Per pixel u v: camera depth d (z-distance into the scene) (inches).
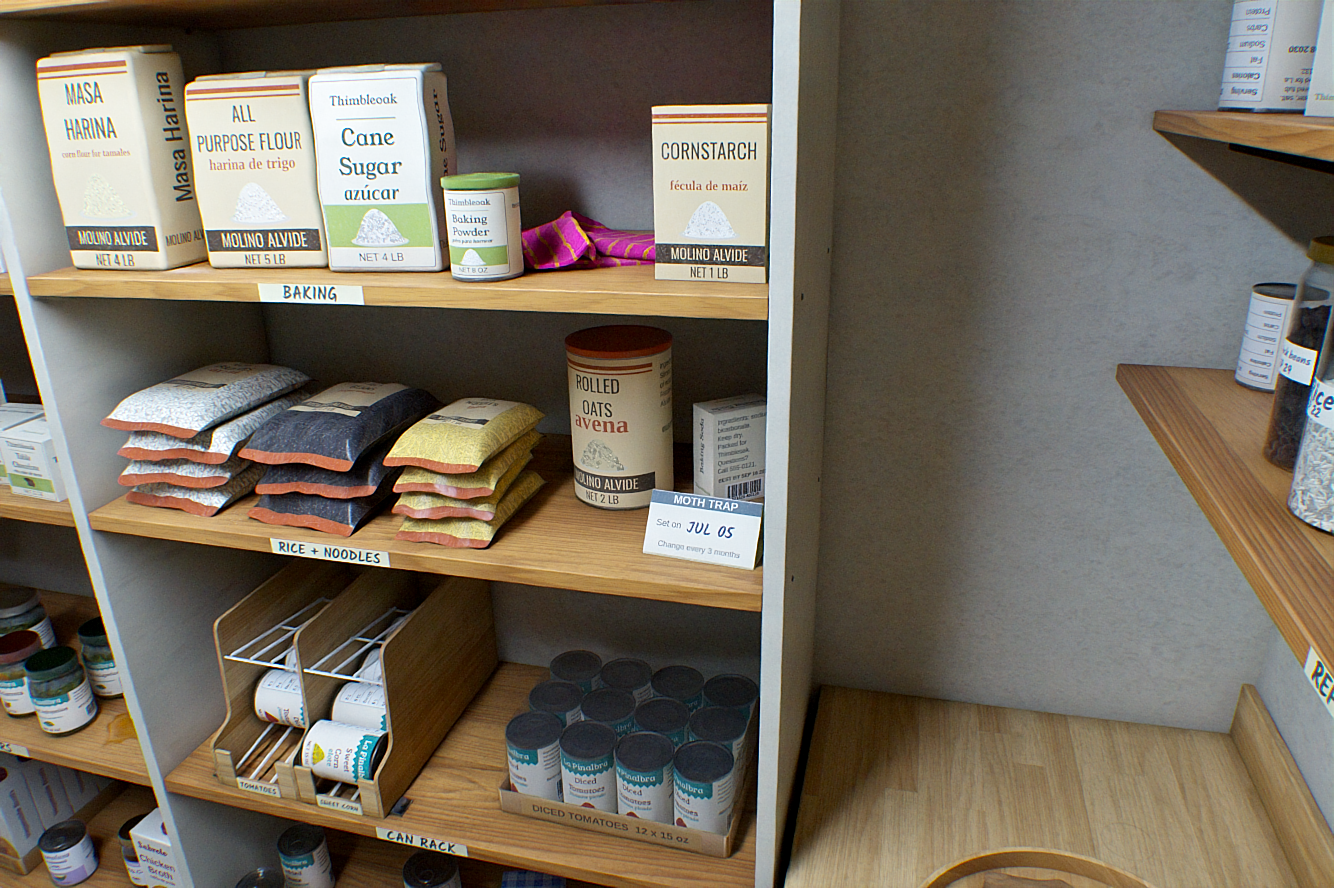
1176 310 42.88
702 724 47.41
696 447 43.86
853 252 45.83
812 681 55.49
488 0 40.62
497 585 58.95
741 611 54.99
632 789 44.85
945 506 49.36
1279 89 34.24
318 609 57.70
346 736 47.87
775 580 35.63
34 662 53.01
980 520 49.13
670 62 44.77
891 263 45.54
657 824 45.00
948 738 50.19
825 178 39.71
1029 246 43.59
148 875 57.00
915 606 51.94
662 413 42.84
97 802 66.87
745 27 43.32
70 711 53.39
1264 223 40.57
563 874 44.72
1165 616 48.37
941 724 51.33
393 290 35.49
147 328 47.25
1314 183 39.46
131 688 48.04
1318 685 21.09
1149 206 41.59
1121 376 43.36
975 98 41.88
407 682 48.86
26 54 39.01
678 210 33.96
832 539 51.77
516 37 46.21
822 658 54.73
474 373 53.82
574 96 46.56
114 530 44.23
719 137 32.59
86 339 43.58
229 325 53.25
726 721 47.63
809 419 40.41
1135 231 42.13
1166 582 47.70
